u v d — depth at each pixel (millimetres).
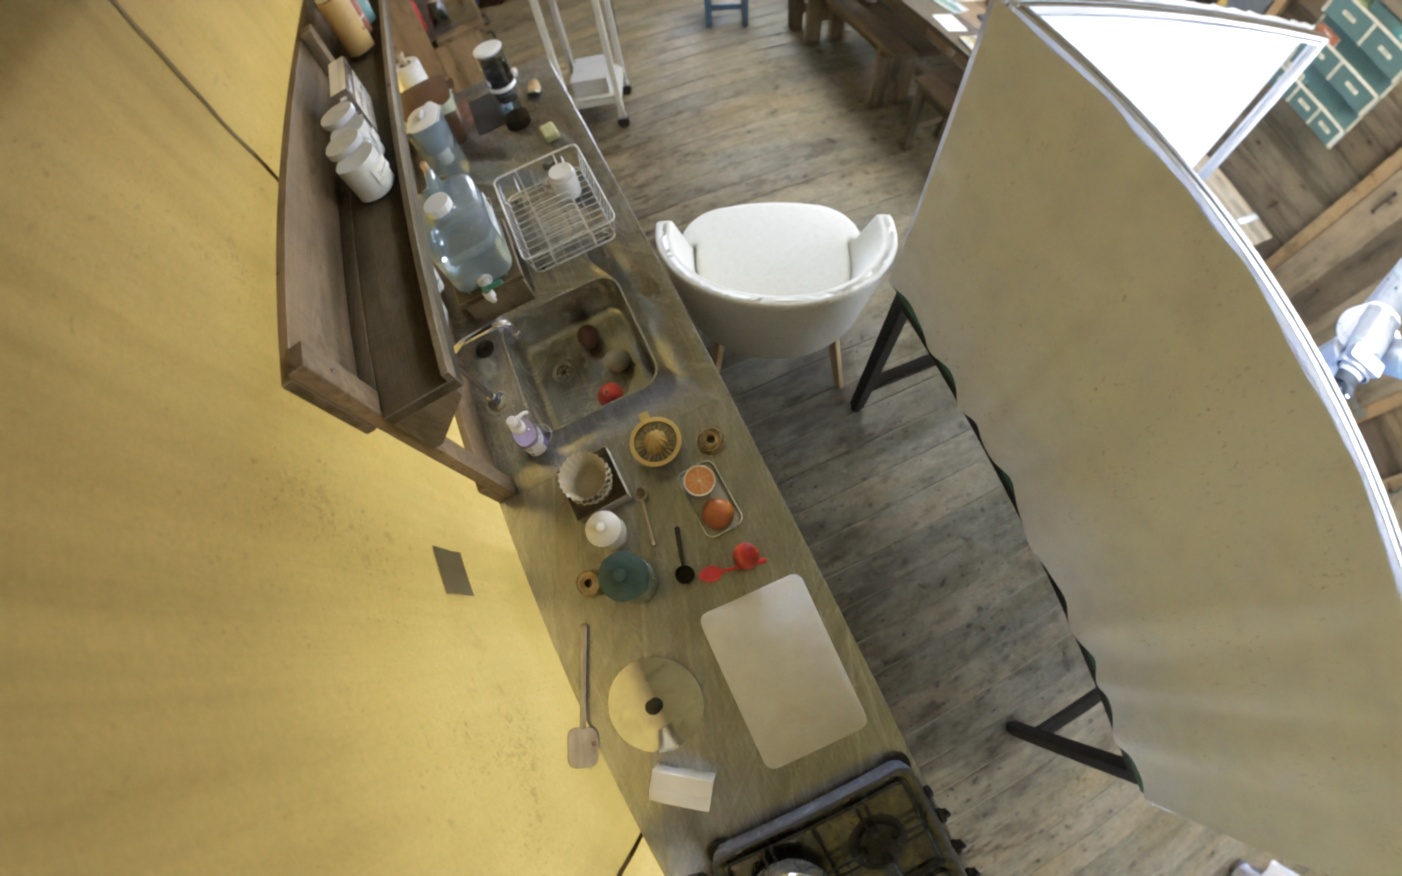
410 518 890
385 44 890
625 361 1381
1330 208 1572
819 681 1098
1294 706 564
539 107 1492
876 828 937
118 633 271
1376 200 1325
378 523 776
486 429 1236
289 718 431
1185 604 757
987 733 1890
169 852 230
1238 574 630
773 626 1124
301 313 590
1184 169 486
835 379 2153
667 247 1579
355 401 636
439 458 887
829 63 2676
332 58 835
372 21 953
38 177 217
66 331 267
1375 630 416
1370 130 1198
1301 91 1355
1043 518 1100
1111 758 1235
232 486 473
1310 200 1679
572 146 1439
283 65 793
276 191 719
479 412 1246
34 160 208
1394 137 1107
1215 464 612
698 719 1083
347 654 573
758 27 2777
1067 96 563
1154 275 586
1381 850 400
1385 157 1197
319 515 628
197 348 460
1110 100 511
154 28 364
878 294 2291
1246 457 556
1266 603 582
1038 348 912
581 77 2257
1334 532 451
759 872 959
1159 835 1759
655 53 2717
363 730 536
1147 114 961
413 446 810
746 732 1085
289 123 654
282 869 325
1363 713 440
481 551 1145
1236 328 504
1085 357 792
